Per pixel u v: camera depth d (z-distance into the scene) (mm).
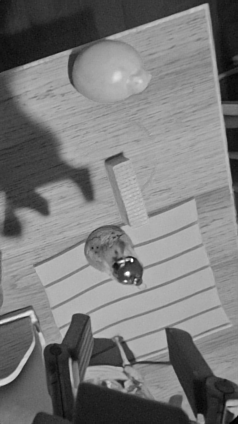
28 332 321
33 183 318
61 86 296
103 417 68
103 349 377
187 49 294
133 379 317
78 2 953
